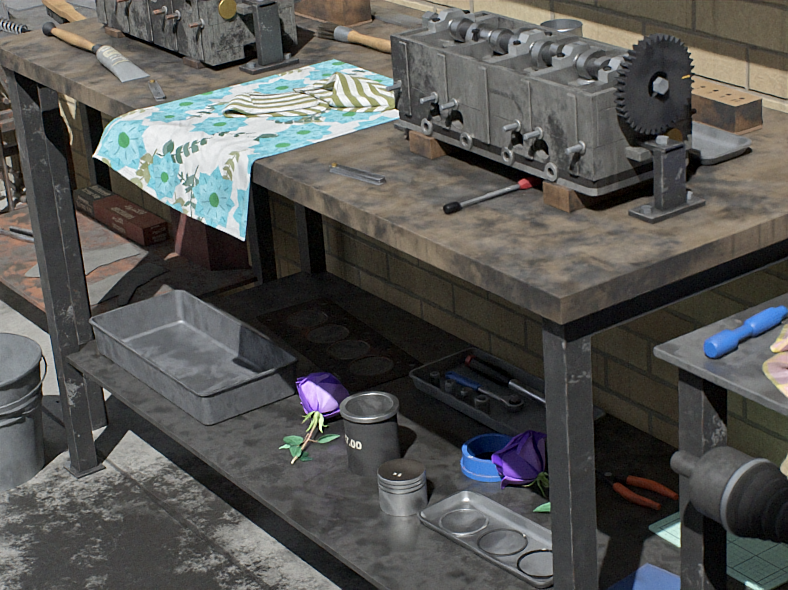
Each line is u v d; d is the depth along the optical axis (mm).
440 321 3471
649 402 2995
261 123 2625
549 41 2285
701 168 2314
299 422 3084
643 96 2122
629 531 2678
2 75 4701
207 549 3217
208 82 2848
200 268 3895
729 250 2109
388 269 3577
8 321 4239
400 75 2439
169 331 3472
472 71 2297
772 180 2255
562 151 2189
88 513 3368
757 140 2399
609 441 2940
